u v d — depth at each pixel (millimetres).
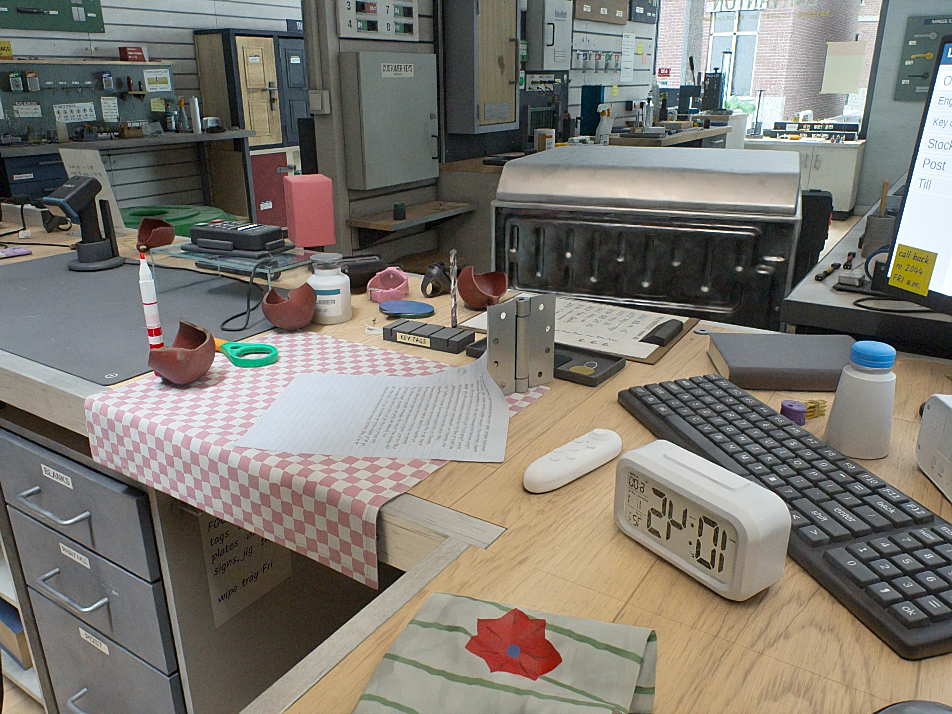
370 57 2783
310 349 1057
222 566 1064
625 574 574
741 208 1722
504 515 653
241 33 5191
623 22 4736
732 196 1734
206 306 1256
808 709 450
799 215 1702
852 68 6505
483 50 3233
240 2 5598
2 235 1846
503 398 855
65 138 4181
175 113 4867
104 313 1223
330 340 1091
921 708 398
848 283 1176
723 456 708
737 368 901
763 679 473
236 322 1172
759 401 828
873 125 6449
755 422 774
